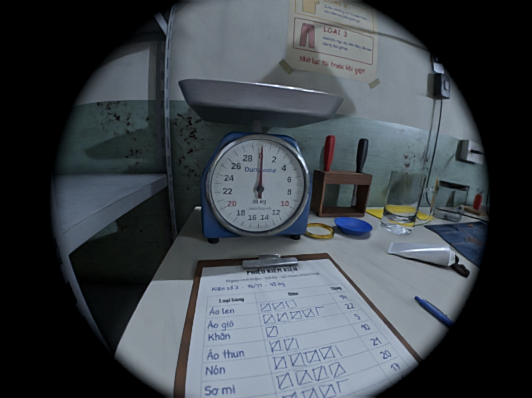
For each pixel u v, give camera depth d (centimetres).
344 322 20.2
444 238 43.3
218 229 35.3
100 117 46.1
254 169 33.4
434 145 66.7
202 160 54.6
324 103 28.3
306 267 30.3
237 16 45.1
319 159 60.5
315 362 15.7
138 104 47.3
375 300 24.1
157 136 49.2
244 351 16.5
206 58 47.1
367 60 53.9
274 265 29.7
